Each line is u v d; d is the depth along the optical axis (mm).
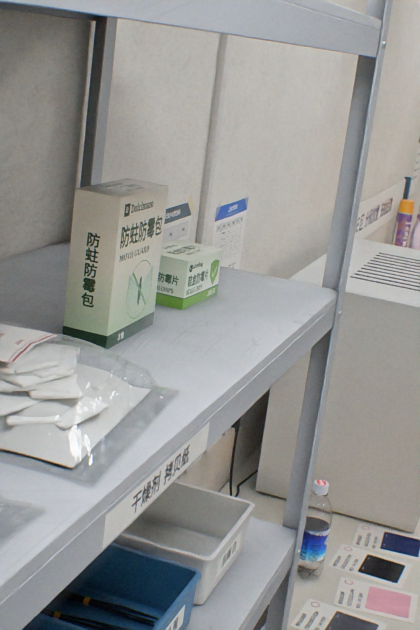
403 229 4127
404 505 2333
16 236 1250
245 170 2107
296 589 2044
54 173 1309
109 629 1088
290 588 1381
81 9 472
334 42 963
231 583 1221
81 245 908
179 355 940
